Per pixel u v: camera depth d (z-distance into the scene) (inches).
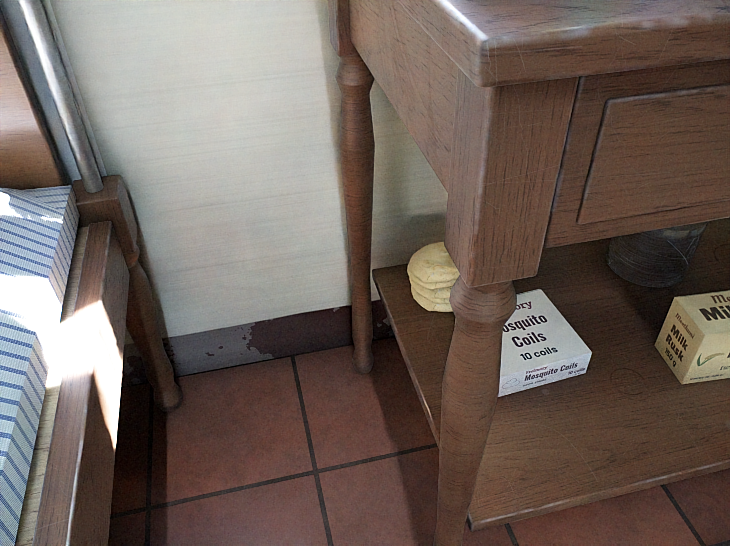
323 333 44.01
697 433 28.84
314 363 43.97
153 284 37.83
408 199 38.32
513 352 30.80
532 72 11.67
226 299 39.94
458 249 15.98
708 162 15.01
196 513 35.39
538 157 13.70
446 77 16.44
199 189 34.49
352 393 41.85
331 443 38.84
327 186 36.34
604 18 11.77
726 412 29.72
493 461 27.88
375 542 33.92
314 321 43.05
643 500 35.55
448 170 17.53
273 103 32.34
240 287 39.58
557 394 30.72
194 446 38.84
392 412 40.59
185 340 41.33
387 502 35.72
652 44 11.89
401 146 35.81
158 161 32.87
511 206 14.41
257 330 42.31
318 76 31.99
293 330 43.12
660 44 11.94
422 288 34.85
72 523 18.43
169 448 38.75
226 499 36.03
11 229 24.60
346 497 36.00
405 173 37.05
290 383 42.60
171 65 29.91
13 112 26.85
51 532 18.15
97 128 30.99
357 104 30.10
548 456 28.03
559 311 35.26
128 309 34.35
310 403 41.26
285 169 34.97
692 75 13.43
